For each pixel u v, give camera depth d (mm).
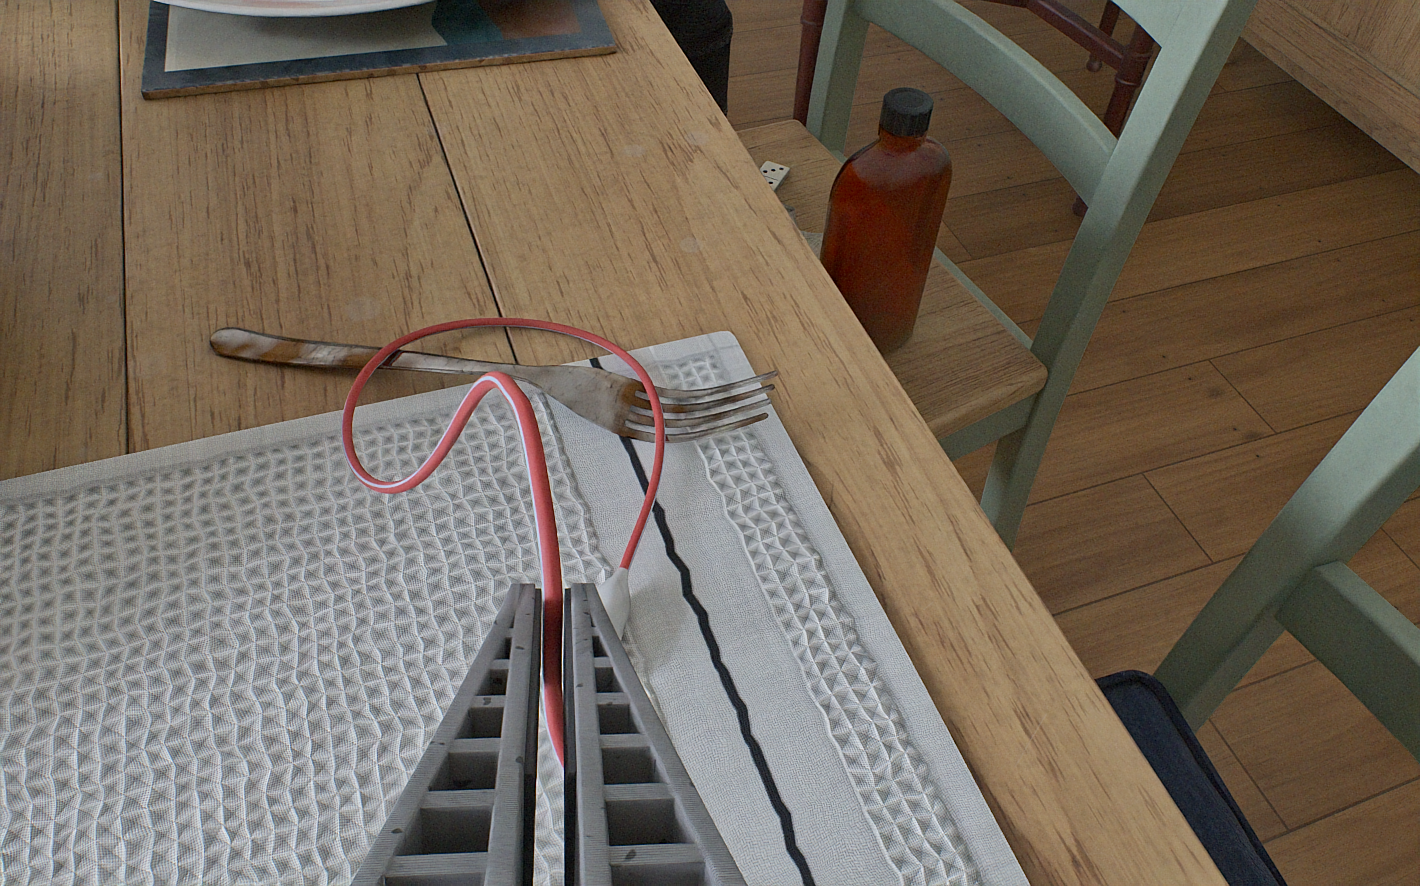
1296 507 522
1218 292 1637
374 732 292
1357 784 1118
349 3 512
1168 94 691
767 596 328
